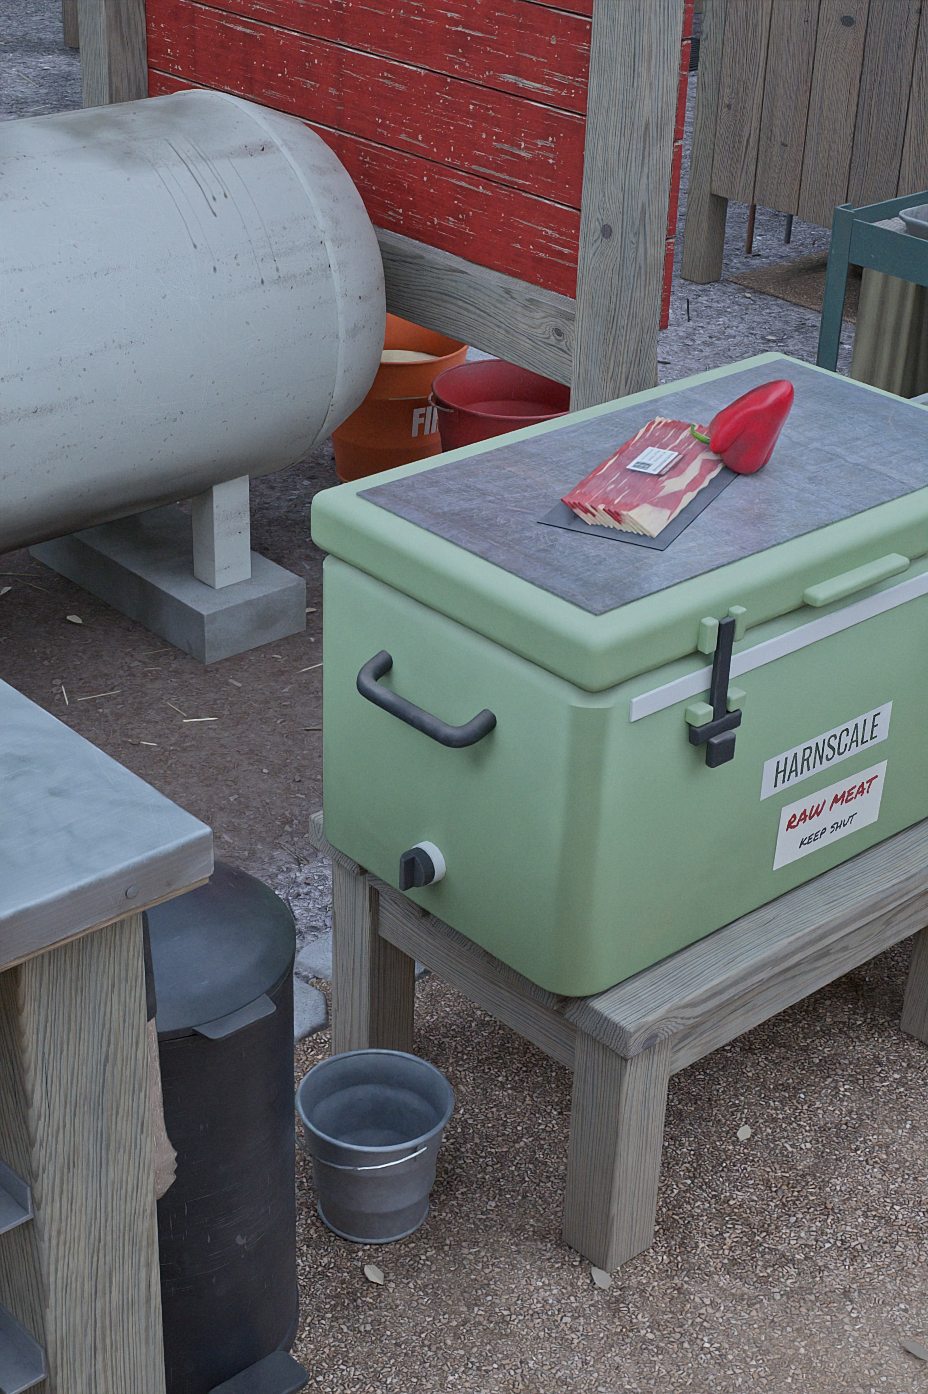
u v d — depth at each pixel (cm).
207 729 319.3
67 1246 137.7
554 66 315.3
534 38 316.7
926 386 291.6
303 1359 211.4
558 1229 228.5
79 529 320.3
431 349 406.6
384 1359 211.7
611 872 200.4
